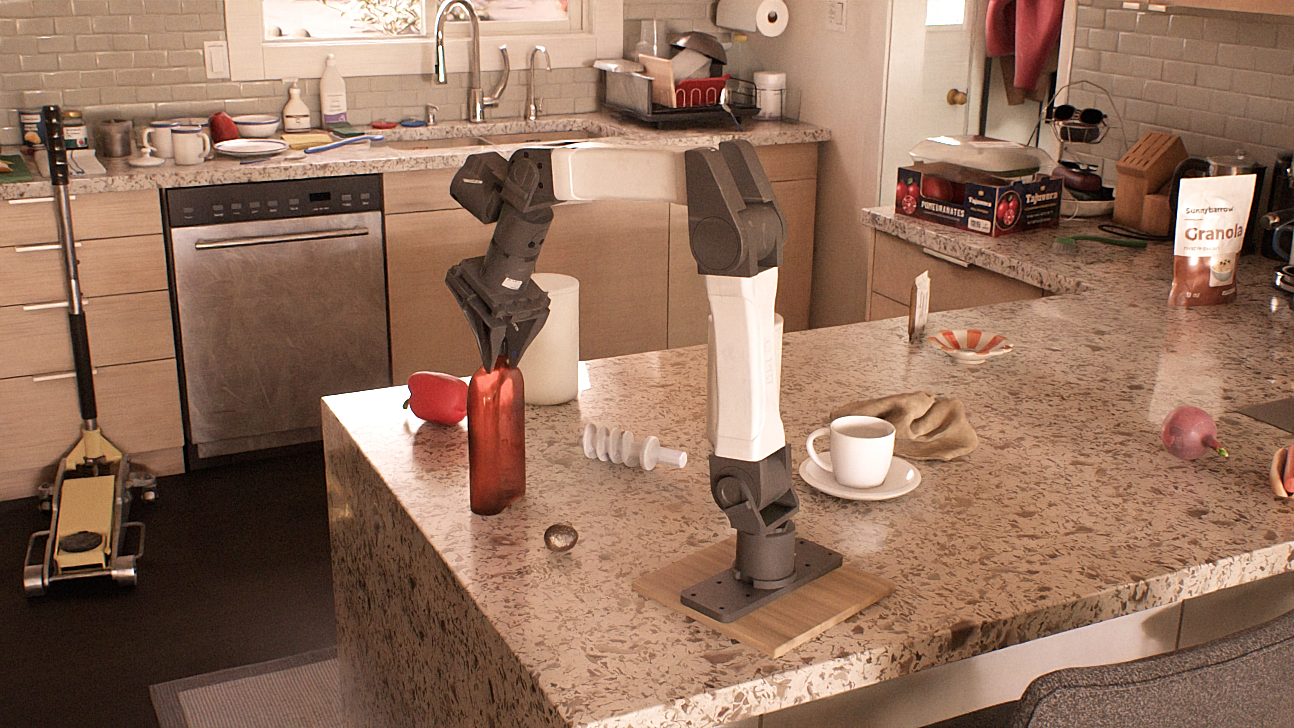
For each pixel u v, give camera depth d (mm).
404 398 2062
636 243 4454
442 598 1586
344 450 1959
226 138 4097
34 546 3614
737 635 1391
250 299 3955
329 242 4008
